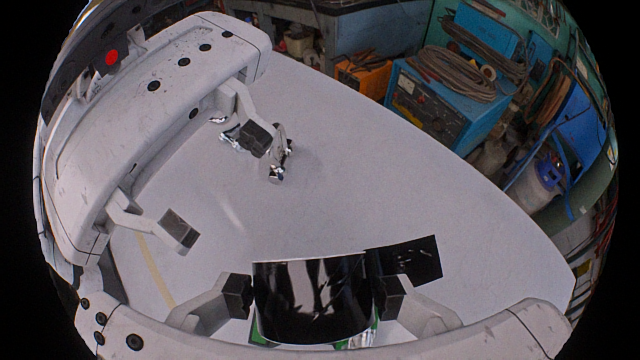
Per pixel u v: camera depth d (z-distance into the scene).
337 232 0.470
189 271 0.415
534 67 1.249
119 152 0.071
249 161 0.571
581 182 0.615
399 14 1.583
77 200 0.052
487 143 1.495
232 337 0.345
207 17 0.119
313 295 0.078
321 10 1.178
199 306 0.067
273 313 0.078
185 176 0.551
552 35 0.853
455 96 0.862
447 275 0.407
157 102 0.087
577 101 0.605
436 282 0.401
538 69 1.207
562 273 0.339
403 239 0.457
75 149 0.057
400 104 1.147
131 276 0.386
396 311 0.085
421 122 1.090
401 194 0.516
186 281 0.402
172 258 0.428
